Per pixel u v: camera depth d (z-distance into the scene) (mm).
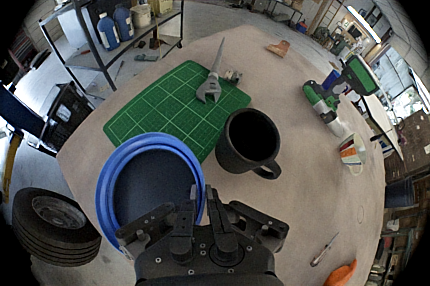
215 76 298
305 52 2587
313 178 270
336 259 186
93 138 210
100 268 501
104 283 442
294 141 300
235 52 404
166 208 100
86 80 1124
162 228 96
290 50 535
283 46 435
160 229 95
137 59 1147
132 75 1073
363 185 302
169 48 1321
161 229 95
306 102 376
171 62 329
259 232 82
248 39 475
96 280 425
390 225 973
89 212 155
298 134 311
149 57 1172
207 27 2015
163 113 260
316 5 2769
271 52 465
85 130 210
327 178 279
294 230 214
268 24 2908
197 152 242
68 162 175
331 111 314
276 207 229
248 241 68
